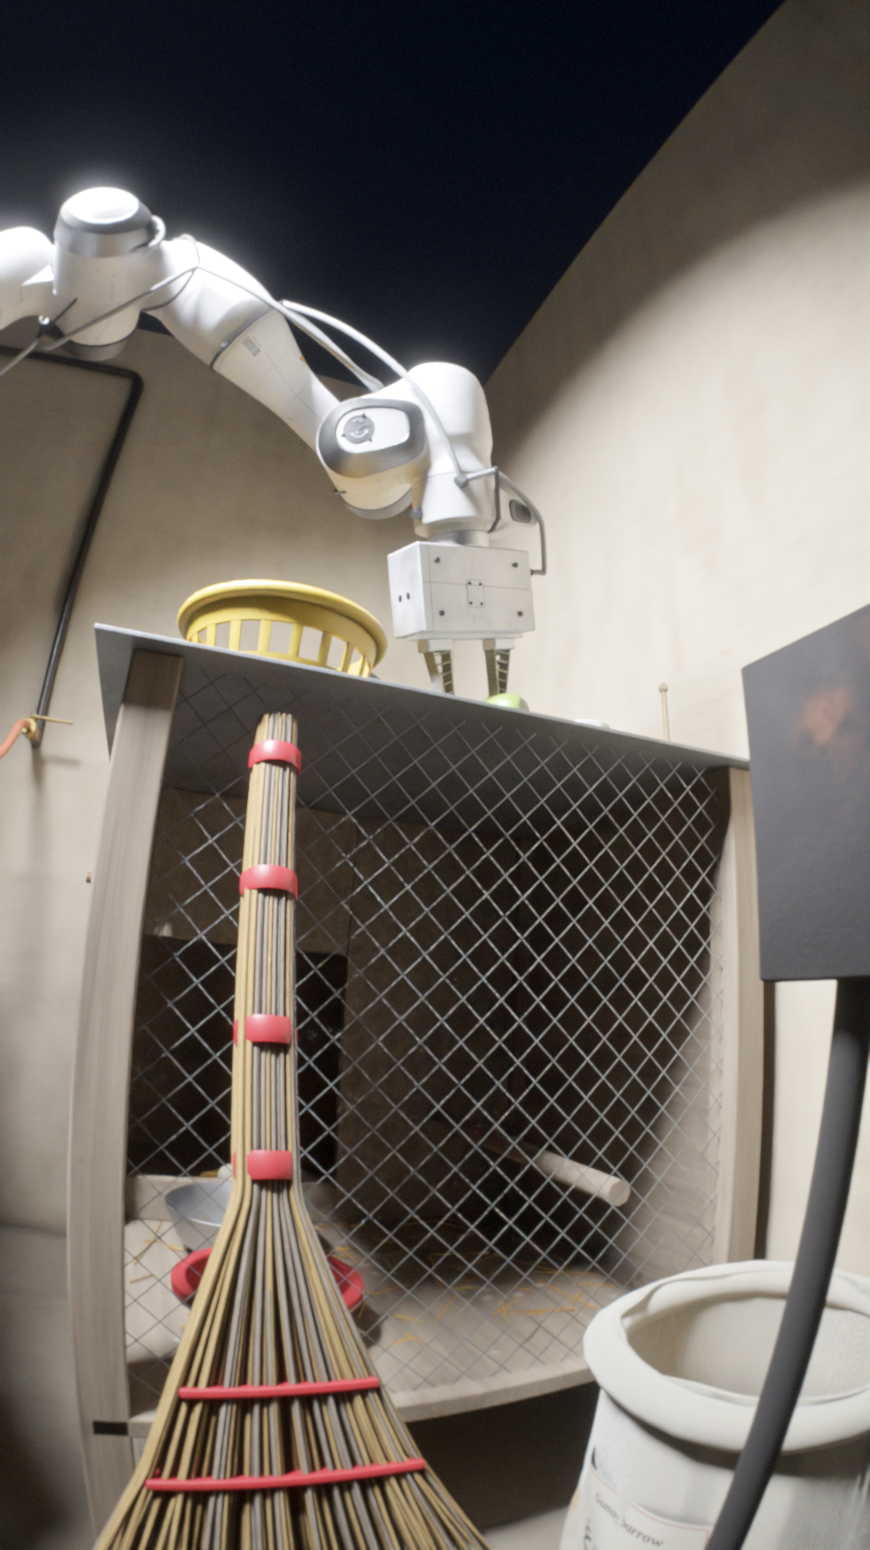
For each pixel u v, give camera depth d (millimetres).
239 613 601
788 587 770
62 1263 922
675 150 1094
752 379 862
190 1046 1205
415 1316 582
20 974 1171
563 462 1350
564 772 777
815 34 723
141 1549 190
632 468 1116
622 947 865
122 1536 192
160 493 1554
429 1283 667
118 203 589
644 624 1027
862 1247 499
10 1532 297
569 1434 602
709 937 680
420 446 679
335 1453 265
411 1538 242
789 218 802
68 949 1223
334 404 795
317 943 956
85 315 670
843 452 707
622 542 1114
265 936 434
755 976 666
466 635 716
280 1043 398
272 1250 328
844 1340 411
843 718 237
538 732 657
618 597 1102
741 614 839
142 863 472
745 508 854
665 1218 678
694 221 1020
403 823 1058
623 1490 299
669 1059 742
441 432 668
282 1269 320
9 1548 276
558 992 974
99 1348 352
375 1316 576
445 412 678
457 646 1706
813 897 235
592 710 1120
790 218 800
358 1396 289
